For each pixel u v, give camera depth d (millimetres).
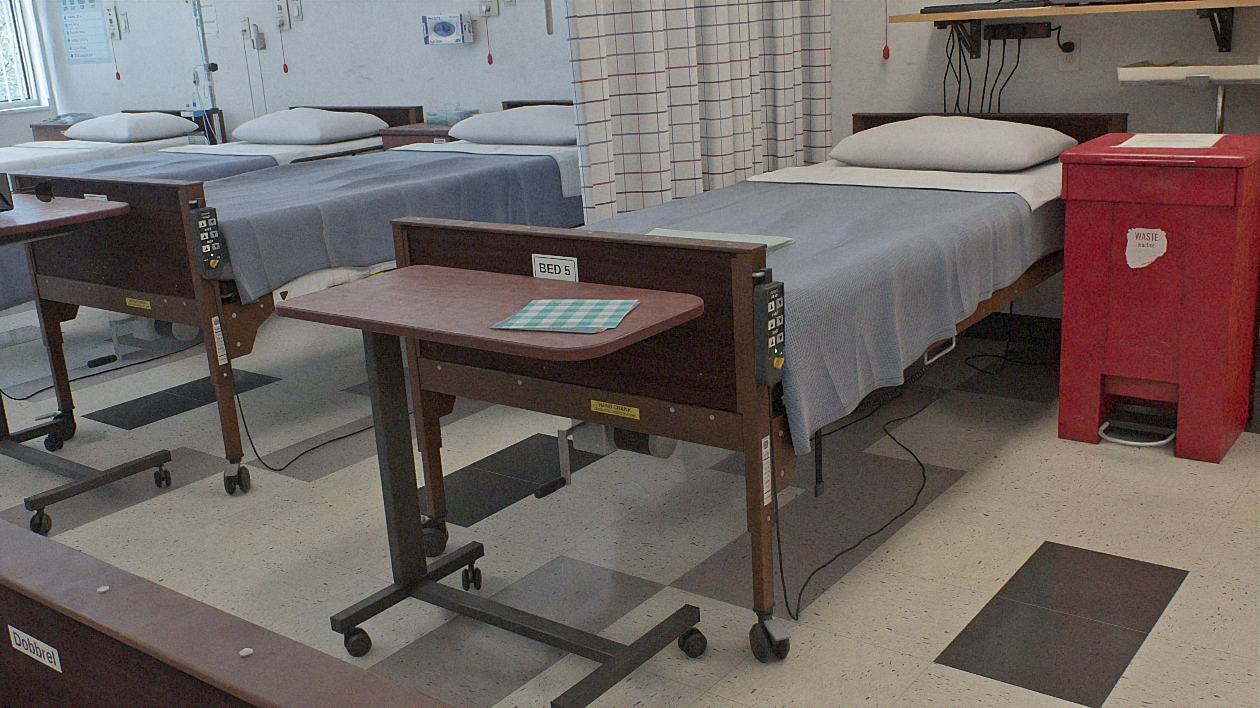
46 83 7620
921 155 3680
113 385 4422
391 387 2404
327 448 3620
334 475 3400
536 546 2866
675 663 2320
